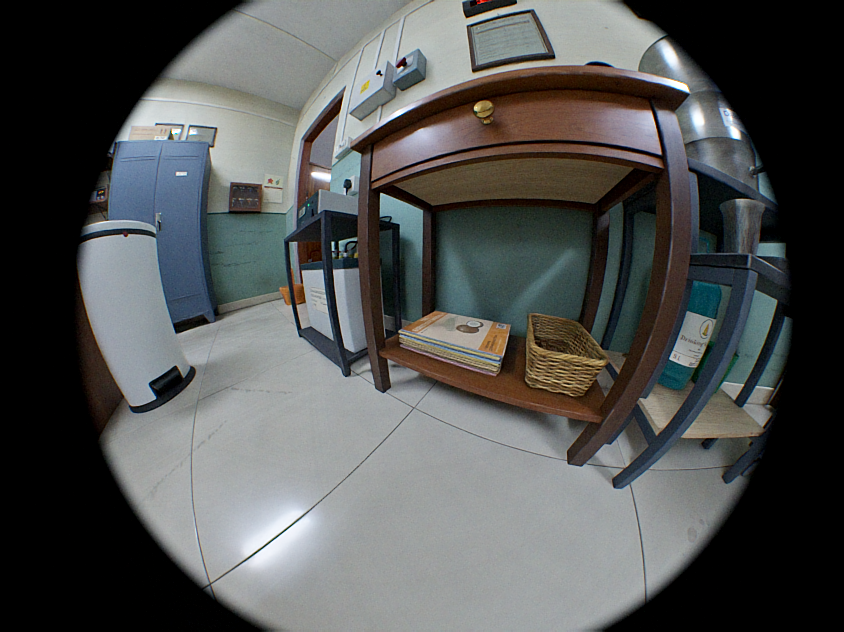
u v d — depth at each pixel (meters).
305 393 0.419
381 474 0.238
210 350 0.475
